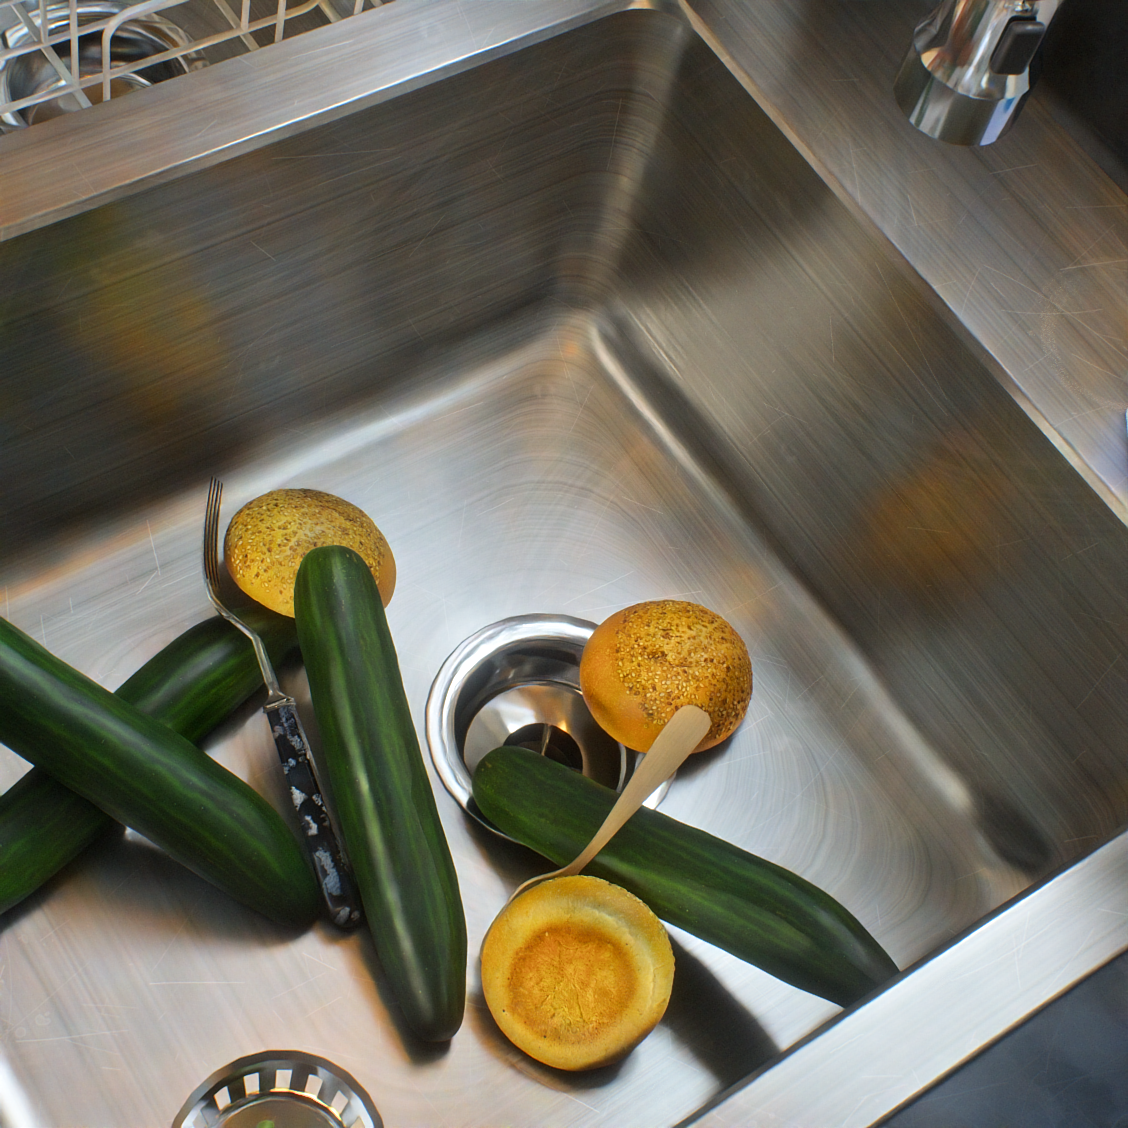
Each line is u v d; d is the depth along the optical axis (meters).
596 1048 0.740
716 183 0.806
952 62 0.589
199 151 0.696
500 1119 0.746
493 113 0.777
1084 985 0.594
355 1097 0.717
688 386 0.893
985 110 0.597
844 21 0.786
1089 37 0.755
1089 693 0.743
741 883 0.734
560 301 0.928
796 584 0.879
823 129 0.754
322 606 0.764
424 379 0.904
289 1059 0.719
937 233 0.736
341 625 0.762
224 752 0.804
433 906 0.747
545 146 0.818
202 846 0.737
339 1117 0.729
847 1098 0.560
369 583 0.778
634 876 0.751
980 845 0.833
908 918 0.815
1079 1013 0.590
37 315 0.709
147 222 0.704
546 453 0.905
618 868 0.755
